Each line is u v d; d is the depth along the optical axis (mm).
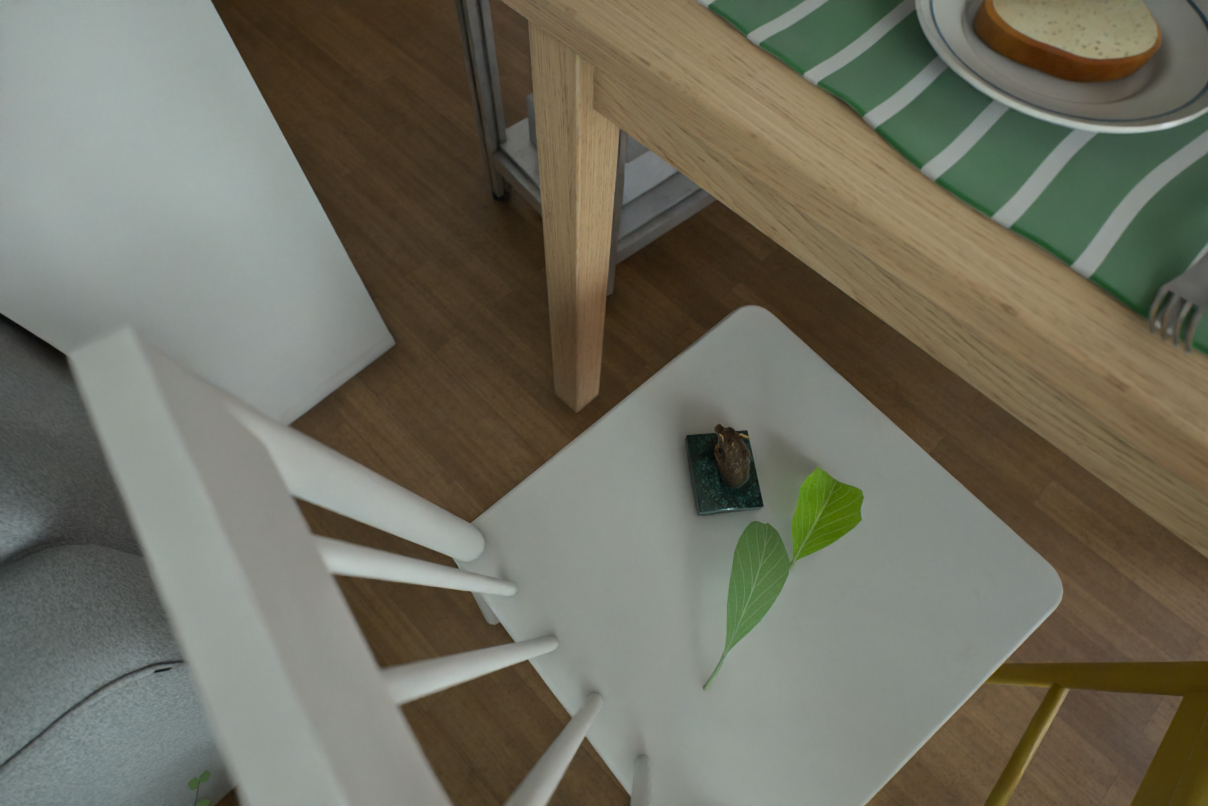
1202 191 364
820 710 526
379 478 355
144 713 442
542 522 587
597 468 608
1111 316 333
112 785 478
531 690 949
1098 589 1015
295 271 882
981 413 1137
